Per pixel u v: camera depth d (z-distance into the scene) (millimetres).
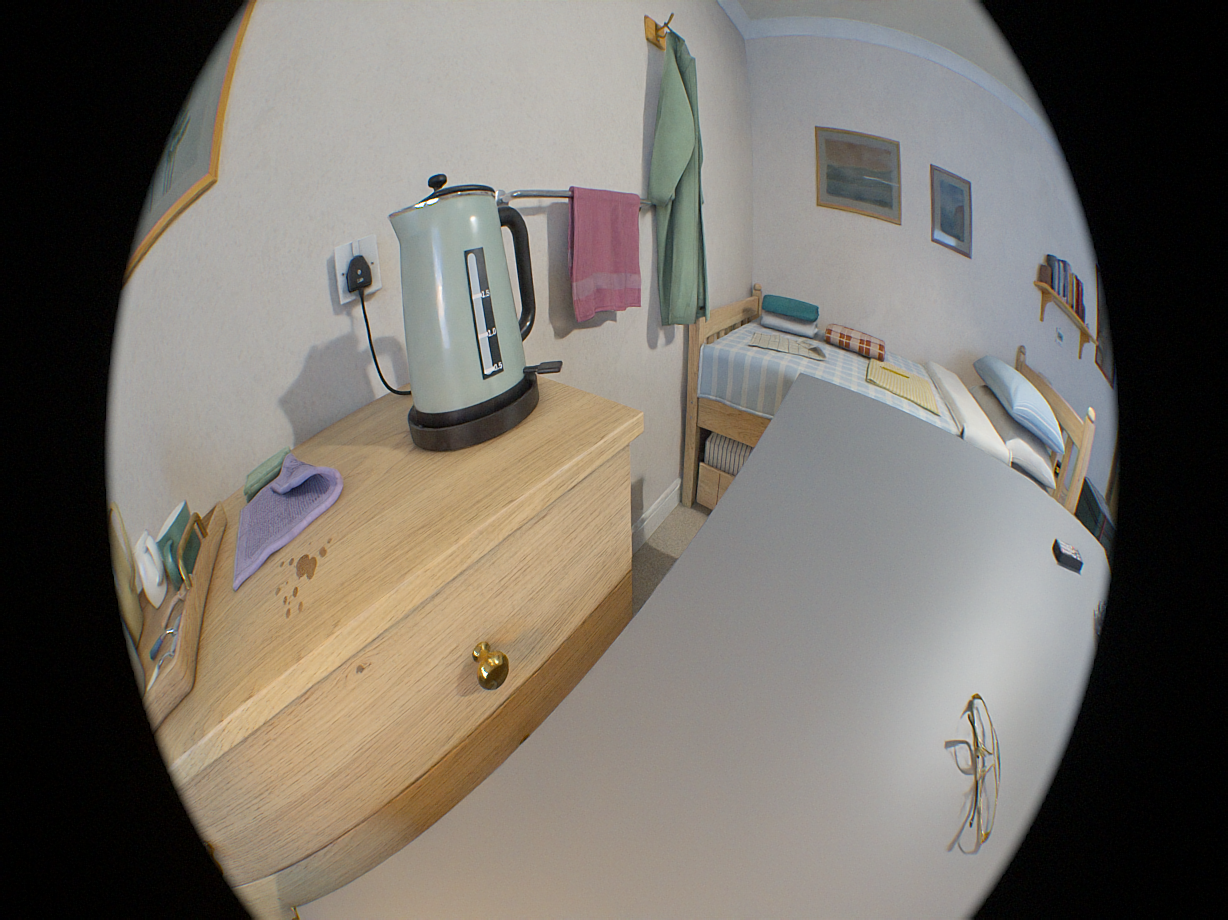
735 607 308
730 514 419
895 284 1259
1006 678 111
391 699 196
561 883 135
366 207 400
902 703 179
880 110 901
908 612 247
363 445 355
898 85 727
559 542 323
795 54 1089
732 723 219
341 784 151
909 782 122
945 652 190
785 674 242
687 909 116
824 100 1123
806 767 175
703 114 1103
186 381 160
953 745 116
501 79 502
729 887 122
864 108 970
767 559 352
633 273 902
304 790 116
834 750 177
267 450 344
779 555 353
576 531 340
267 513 229
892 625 244
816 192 1415
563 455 303
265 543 188
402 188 443
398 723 203
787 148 1422
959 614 212
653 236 1050
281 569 178
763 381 1164
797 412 645
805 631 271
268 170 210
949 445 494
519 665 315
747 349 1241
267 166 204
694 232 977
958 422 686
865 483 436
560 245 773
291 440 385
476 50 429
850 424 593
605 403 389
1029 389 418
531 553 295
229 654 95
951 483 394
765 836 144
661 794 184
